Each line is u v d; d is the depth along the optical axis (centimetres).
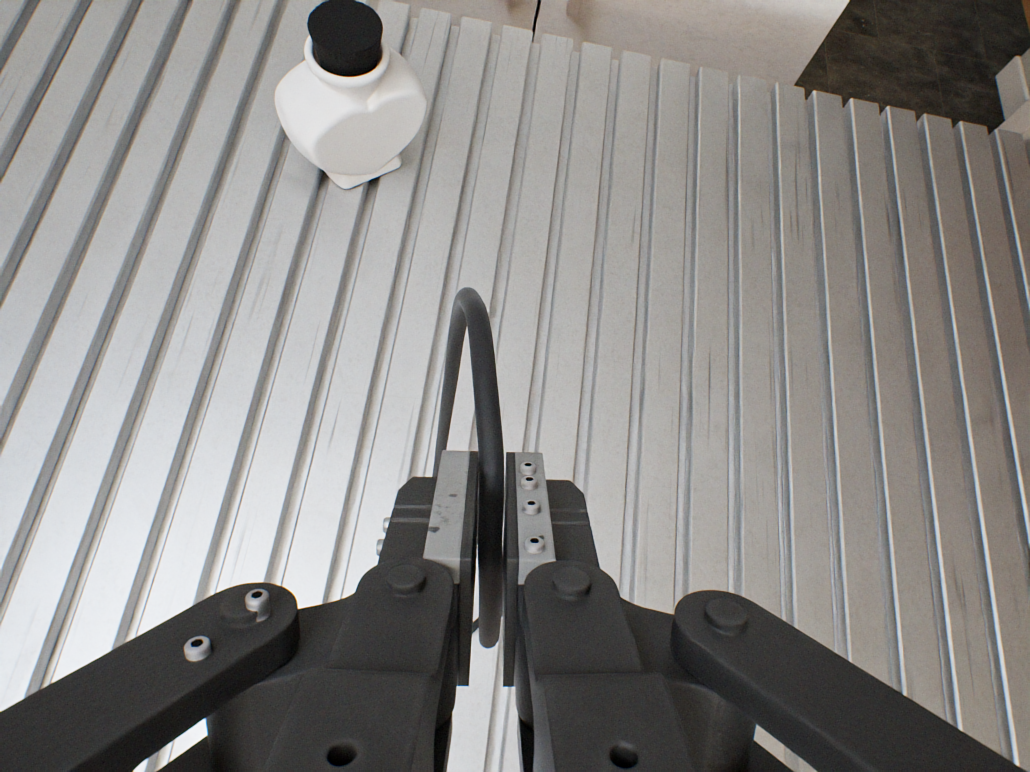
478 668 41.2
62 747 6.5
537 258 52.4
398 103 47.3
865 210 58.8
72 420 44.3
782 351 53.0
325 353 47.8
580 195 55.1
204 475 43.0
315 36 42.1
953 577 47.6
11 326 44.8
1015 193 62.1
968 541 48.8
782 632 8.4
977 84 185.3
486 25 60.5
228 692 7.6
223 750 8.3
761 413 50.2
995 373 55.3
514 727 40.3
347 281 50.7
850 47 183.5
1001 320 56.5
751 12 71.7
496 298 52.0
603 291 52.2
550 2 73.0
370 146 49.2
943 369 53.9
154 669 7.4
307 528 42.7
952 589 47.3
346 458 44.7
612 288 52.3
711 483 47.7
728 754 8.5
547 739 6.4
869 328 54.7
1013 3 200.5
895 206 60.1
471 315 13.9
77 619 39.1
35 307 45.4
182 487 42.6
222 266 48.4
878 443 51.1
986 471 51.1
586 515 11.7
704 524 46.5
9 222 47.4
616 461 47.3
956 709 44.5
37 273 46.3
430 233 51.8
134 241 48.3
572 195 55.0
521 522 10.6
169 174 51.9
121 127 51.4
